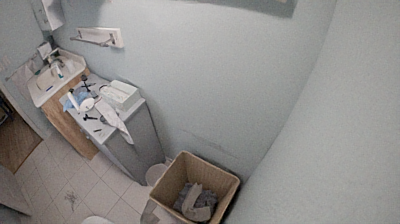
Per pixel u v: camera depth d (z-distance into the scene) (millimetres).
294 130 340
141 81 817
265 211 260
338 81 166
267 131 579
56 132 1698
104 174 1383
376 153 63
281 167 315
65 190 1218
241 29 384
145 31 562
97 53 886
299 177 191
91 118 790
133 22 558
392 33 55
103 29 651
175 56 576
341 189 88
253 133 629
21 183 1148
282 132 489
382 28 68
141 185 1234
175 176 1046
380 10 67
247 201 513
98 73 1079
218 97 604
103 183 1321
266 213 247
